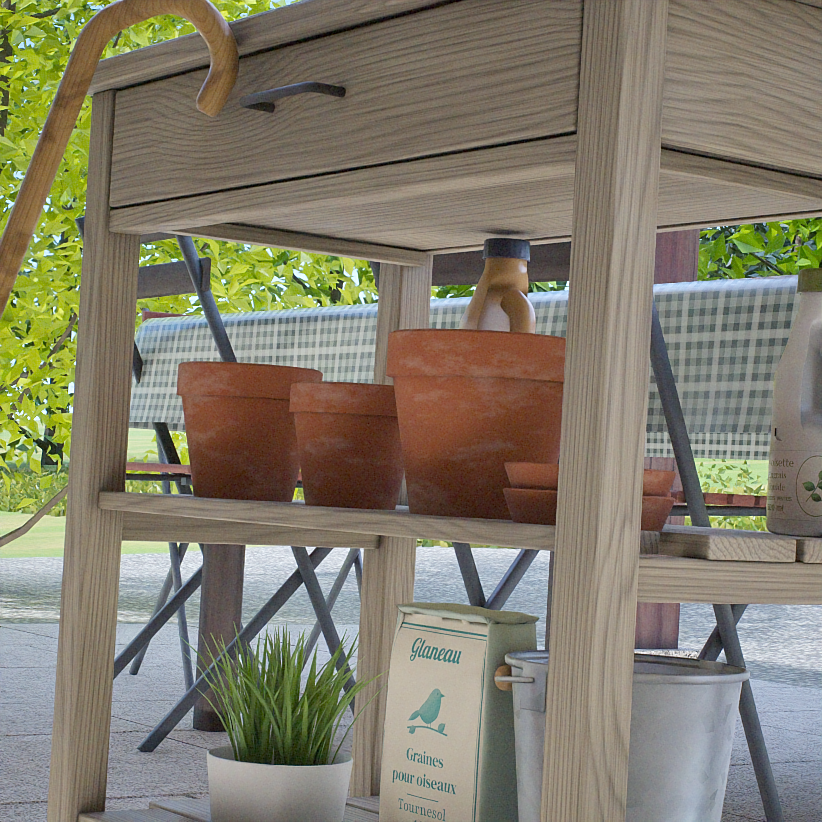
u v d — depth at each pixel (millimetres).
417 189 1441
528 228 1789
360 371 2996
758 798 3056
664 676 1386
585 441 1255
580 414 1261
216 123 1659
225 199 1644
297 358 3160
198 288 3207
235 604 3499
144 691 4042
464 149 1389
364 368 2987
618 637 1254
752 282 2377
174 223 1721
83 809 1798
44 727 3402
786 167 1376
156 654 4866
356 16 1479
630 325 1259
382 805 1619
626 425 1257
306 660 4496
